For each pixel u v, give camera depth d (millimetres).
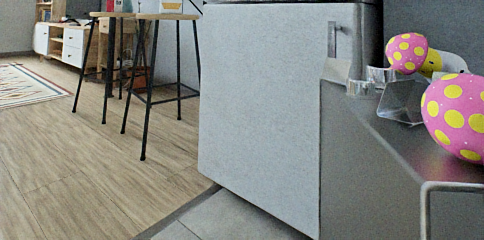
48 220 843
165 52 2402
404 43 461
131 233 801
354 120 368
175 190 999
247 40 926
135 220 851
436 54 458
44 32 3068
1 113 1697
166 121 1631
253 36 911
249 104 905
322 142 546
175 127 1549
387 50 486
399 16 735
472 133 222
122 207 906
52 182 1030
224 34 996
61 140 1363
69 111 1756
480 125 220
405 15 726
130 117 1680
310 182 755
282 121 822
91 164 1156
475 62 631
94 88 2292
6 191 972
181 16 1337
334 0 779
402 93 372
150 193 979
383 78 461
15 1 3849
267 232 816
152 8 2573
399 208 248
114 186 1014
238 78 942
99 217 860
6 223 827
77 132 1456
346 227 391
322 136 547
